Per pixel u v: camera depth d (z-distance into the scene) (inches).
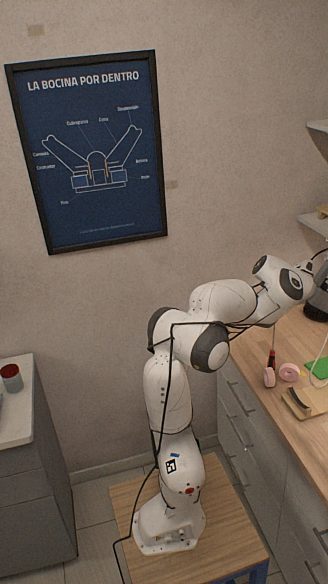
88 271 63.68
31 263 60.79
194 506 45.94
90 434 80.58
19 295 62.76
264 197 65.26
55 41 48.44
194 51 52.76
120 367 74.47
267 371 58.16
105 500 82.38
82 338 69.37
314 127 58.61
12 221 57.23
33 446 54.72
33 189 55.21
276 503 62.18
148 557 46.36
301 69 57.18
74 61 49.36
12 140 52.42
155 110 54.33
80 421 78.29
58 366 70.90
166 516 46.11
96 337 69.99
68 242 60.30
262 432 62.19
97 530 77.17
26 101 50.44
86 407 76.99
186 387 37.68
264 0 51.77
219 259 68.68
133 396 78.68
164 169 59.06
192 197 62.16
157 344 37.69
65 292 64.43
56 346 68.83
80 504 82.00
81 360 71.52
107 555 73.01
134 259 64.67
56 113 51.92
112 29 49.32
